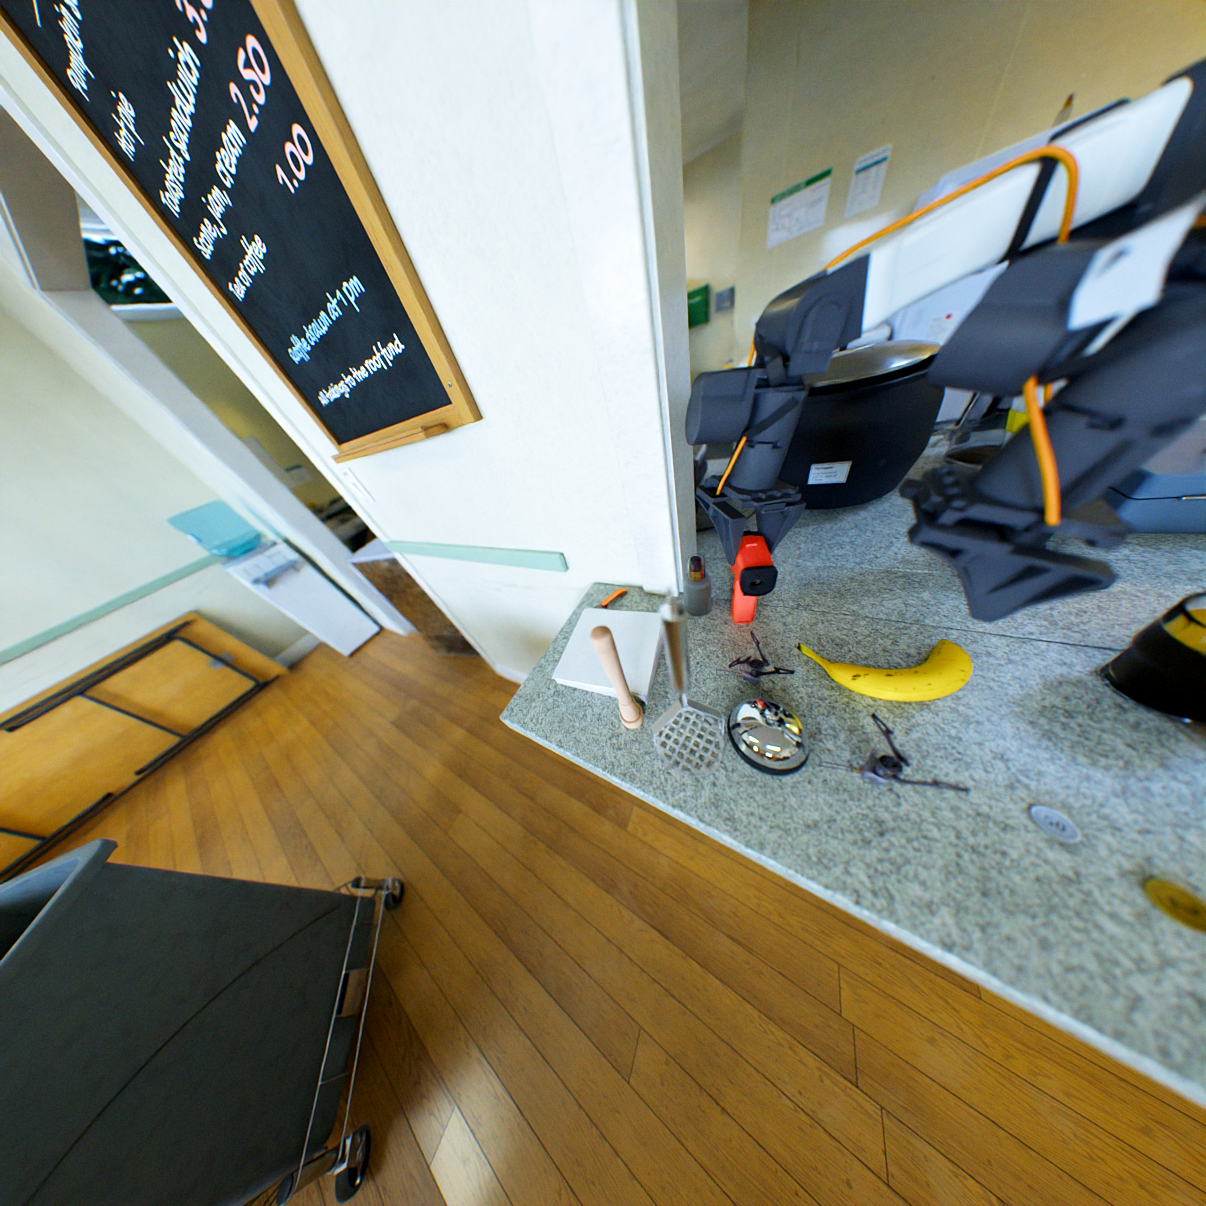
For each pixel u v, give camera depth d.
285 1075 0.619
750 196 2.498
